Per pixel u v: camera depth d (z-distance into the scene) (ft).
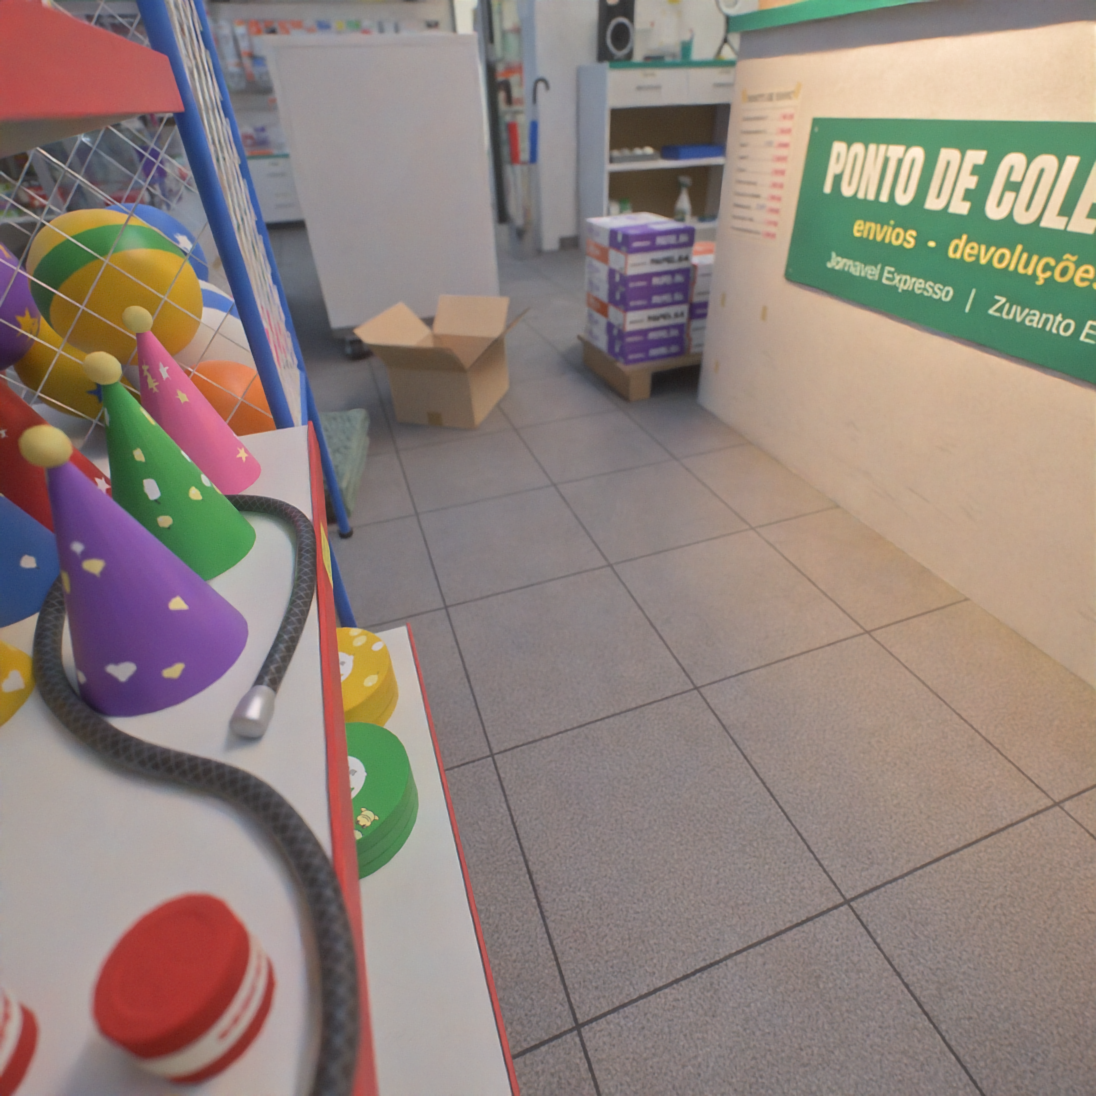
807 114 4.015
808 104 3.990
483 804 2.685
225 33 13.684
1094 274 2.697
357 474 5.002
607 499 4.689
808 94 3.972
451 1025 1.697
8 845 1.004
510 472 5.074
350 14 14.447
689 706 3.082
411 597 3.826
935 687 3.132
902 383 3.780
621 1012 2.059
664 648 3.410
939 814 2.586
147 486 1.443
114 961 0.716
